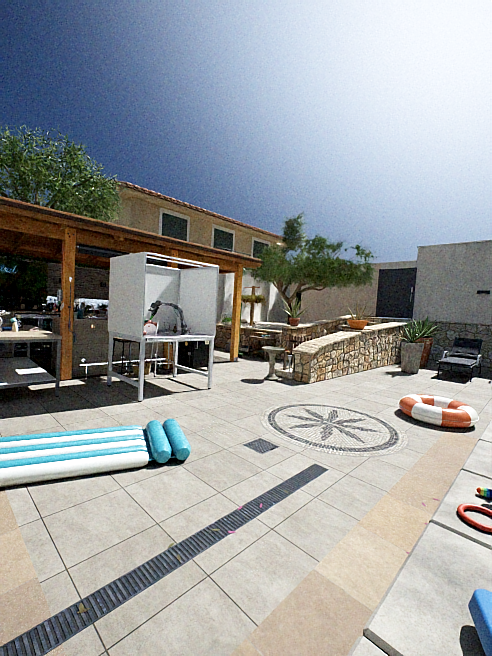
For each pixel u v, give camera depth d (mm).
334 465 2488
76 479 2078
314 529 1732
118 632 1129
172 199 12039
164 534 1626
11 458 2116
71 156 8250
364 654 665
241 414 3574
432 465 2589
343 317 9822
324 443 2903
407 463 2598
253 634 1150
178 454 2352
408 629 724
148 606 1233
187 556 1488
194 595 1292
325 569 1463
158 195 11654
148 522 1709
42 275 7107
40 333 3913
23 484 1987
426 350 8003
